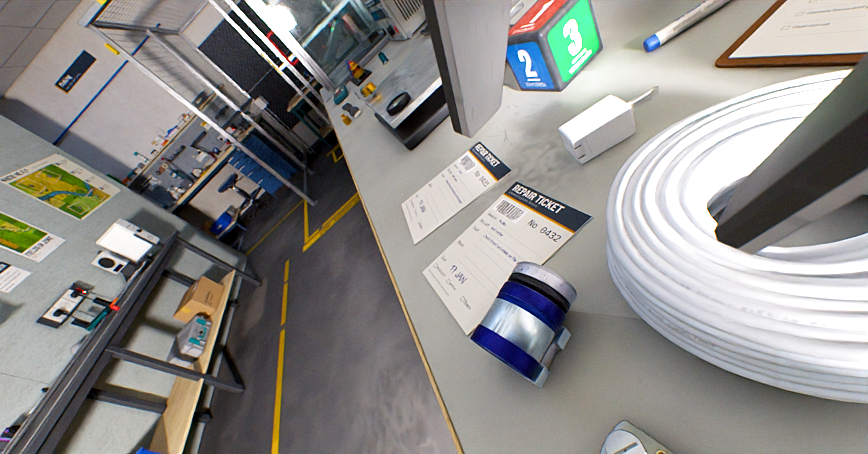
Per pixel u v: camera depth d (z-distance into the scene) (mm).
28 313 1870
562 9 350
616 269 196
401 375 1422
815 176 53
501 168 378
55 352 1844
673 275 154
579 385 201
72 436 1661
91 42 3838
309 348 1984
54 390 1462
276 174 3256
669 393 173
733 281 138
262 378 2113
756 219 67
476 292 292
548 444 193
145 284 2080
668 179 183
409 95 552
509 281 213
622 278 190
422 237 394
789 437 140
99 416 1801
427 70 589
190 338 2175
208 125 4626
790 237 180
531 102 427
